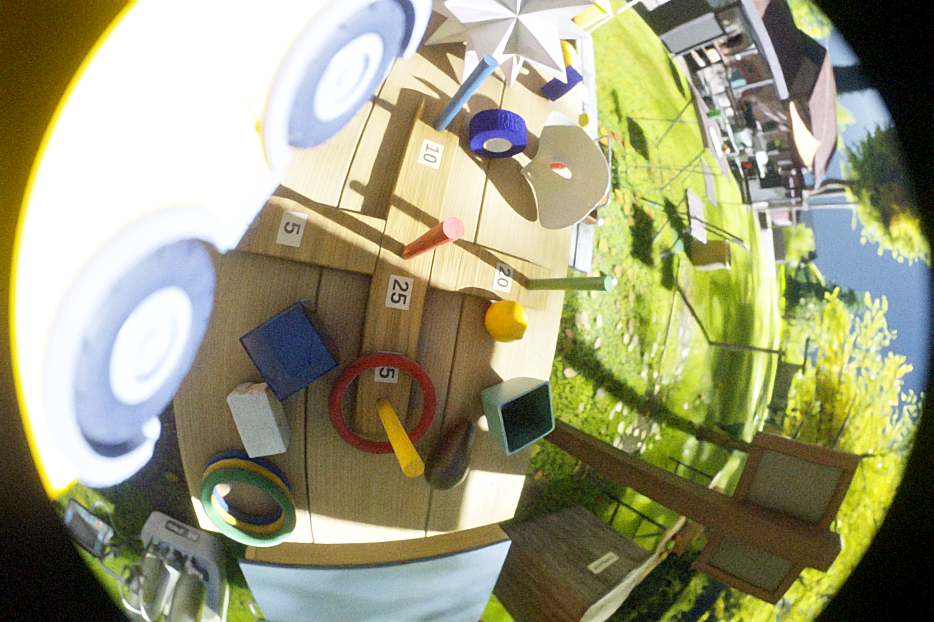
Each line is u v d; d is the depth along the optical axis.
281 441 0.247
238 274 0.257
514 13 0.224
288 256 0.268
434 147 0.336
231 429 0.253
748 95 6.342
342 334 0.323
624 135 1.809
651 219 1.960
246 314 0.265
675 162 2.298
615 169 1.738
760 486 0.323
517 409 0.436
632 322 1.860
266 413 0.239
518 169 0.428
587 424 1.731
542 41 0.249
